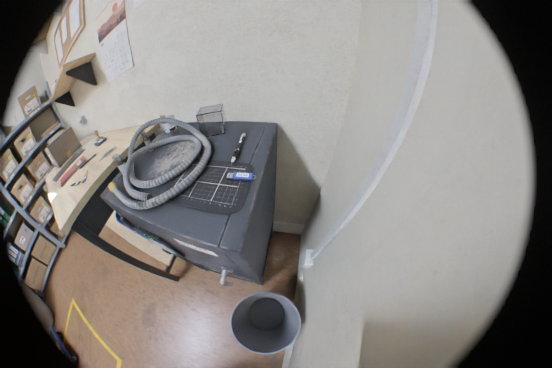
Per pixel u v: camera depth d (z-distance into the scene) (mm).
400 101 145
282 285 827
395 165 183
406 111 135
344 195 402
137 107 534
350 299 218
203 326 593
